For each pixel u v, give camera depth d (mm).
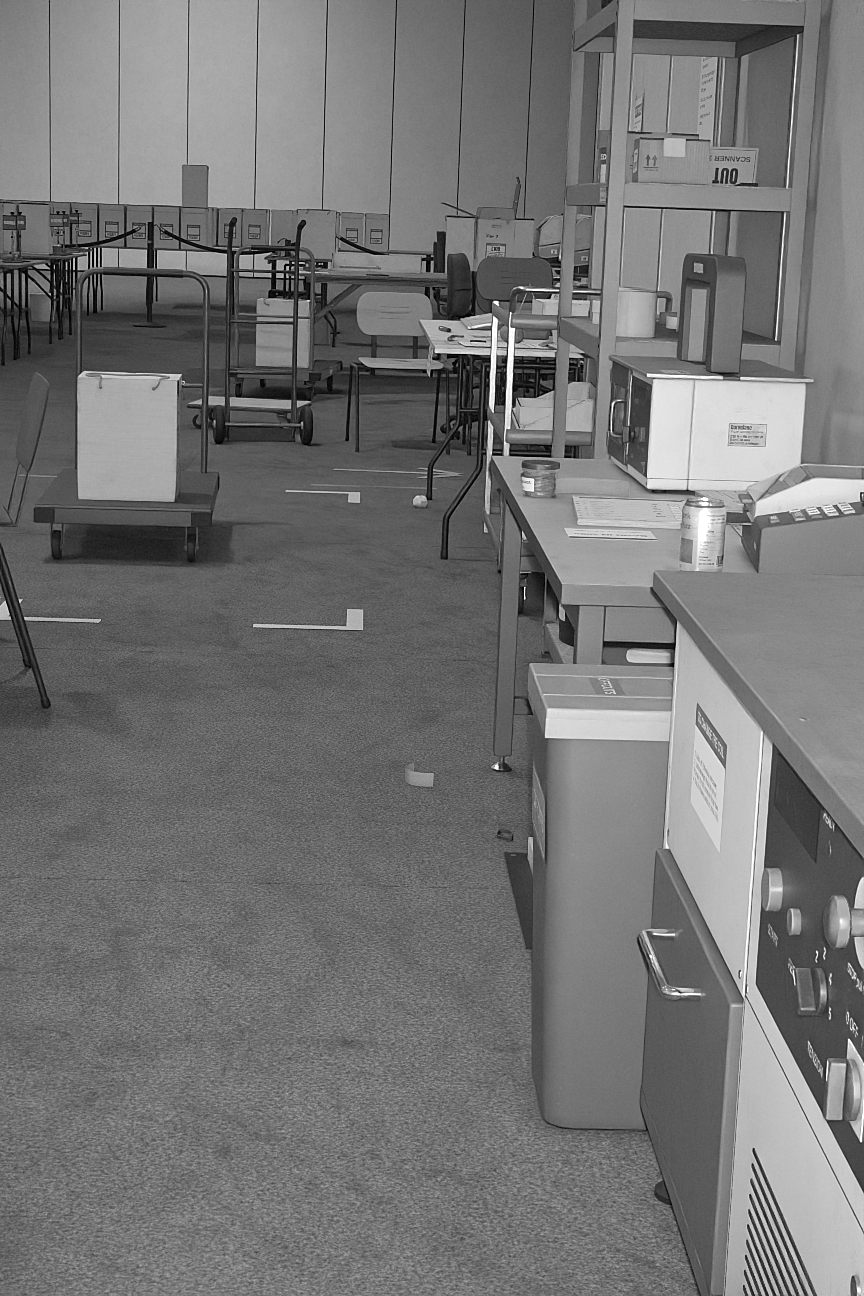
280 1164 2735
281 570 7157
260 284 32065
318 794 4454
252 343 18613
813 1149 1783
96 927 3594
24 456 5131
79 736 4858
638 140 4745
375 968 3449
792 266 4749
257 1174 2704
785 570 3144
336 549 7638
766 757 2022
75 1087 2947
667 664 4490
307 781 4551
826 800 1641
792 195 4716
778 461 4076
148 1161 2730
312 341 13206
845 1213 1668
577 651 3102
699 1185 2254
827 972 1743
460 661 5820
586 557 3290
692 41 5594
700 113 6333
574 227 5695
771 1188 1946
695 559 3125
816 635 2215
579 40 5432
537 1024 2944
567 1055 2844
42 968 3395
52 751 4718
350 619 6342
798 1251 1829
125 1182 2670
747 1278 2040
